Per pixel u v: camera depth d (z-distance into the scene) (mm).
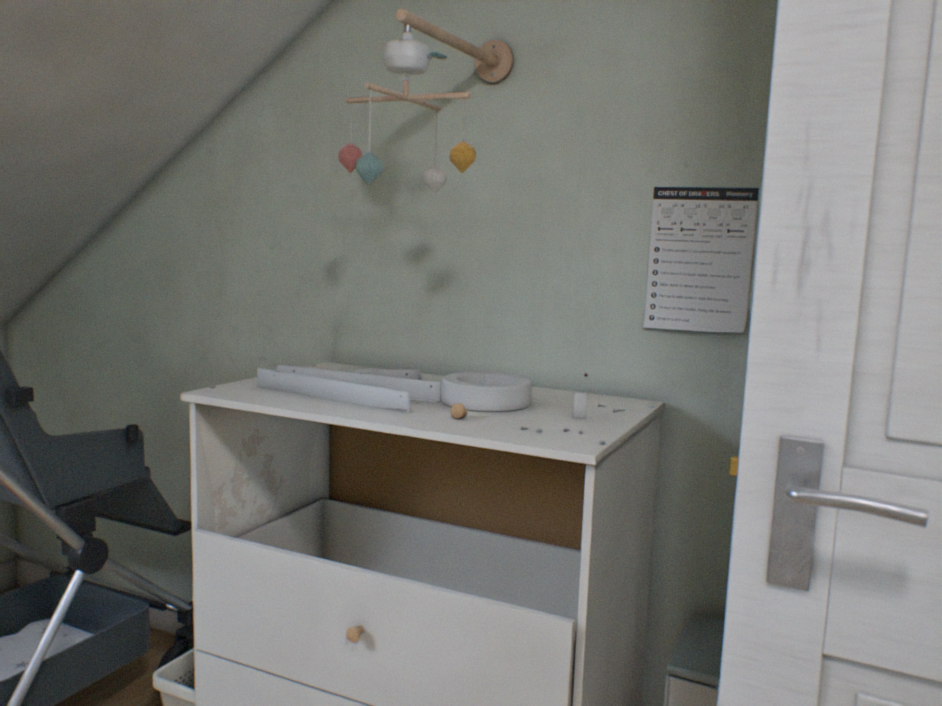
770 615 866
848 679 843
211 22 1821
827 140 787
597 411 1607
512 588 1861
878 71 760
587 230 1780
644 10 1671
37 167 1975
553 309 1836
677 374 1734
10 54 1600
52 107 1805
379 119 1966
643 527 1676
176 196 2271
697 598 1775
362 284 2045
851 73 771
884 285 785
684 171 1677
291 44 2048
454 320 1946
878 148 773
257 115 2119
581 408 1534
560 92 1768
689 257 1692
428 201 1937
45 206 2146
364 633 1521
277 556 1589
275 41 2008
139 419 2440
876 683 831
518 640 1382
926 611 797
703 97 1643
